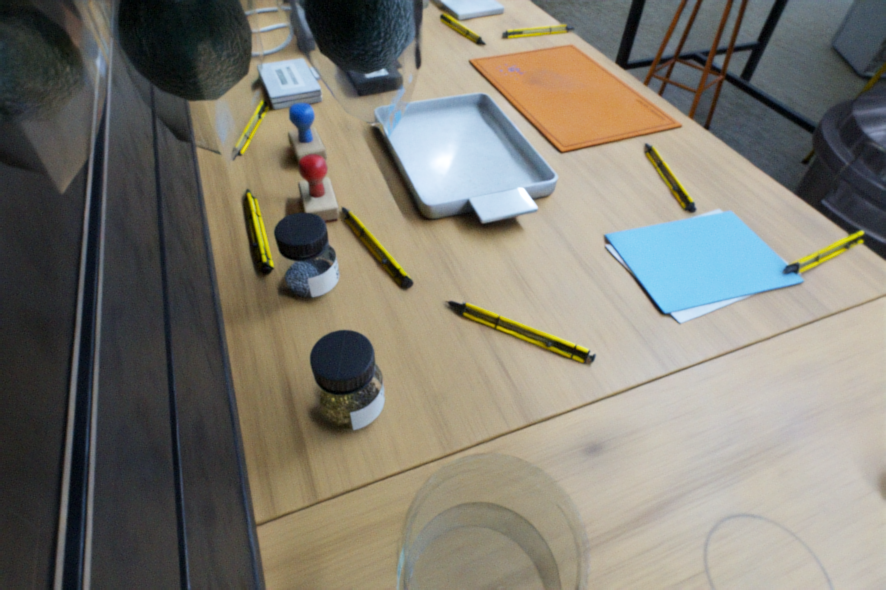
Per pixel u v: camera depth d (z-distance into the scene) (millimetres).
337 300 448
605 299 460
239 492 307
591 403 392
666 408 388
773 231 532
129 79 314
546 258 493
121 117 265
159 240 289
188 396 246
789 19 3447
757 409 390
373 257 486
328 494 336
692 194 570
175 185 380
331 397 372
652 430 375
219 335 394
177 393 228
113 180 218
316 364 327
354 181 564
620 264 491
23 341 112
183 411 229
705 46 3097
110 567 124
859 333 444
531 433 370
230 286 455
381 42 85
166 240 294
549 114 669
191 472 216
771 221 543
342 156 596
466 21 879
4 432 97
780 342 434
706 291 465
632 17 2198
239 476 320
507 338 427
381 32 83
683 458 362
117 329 173
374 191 554
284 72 689
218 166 574
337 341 340
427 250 495
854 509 342
